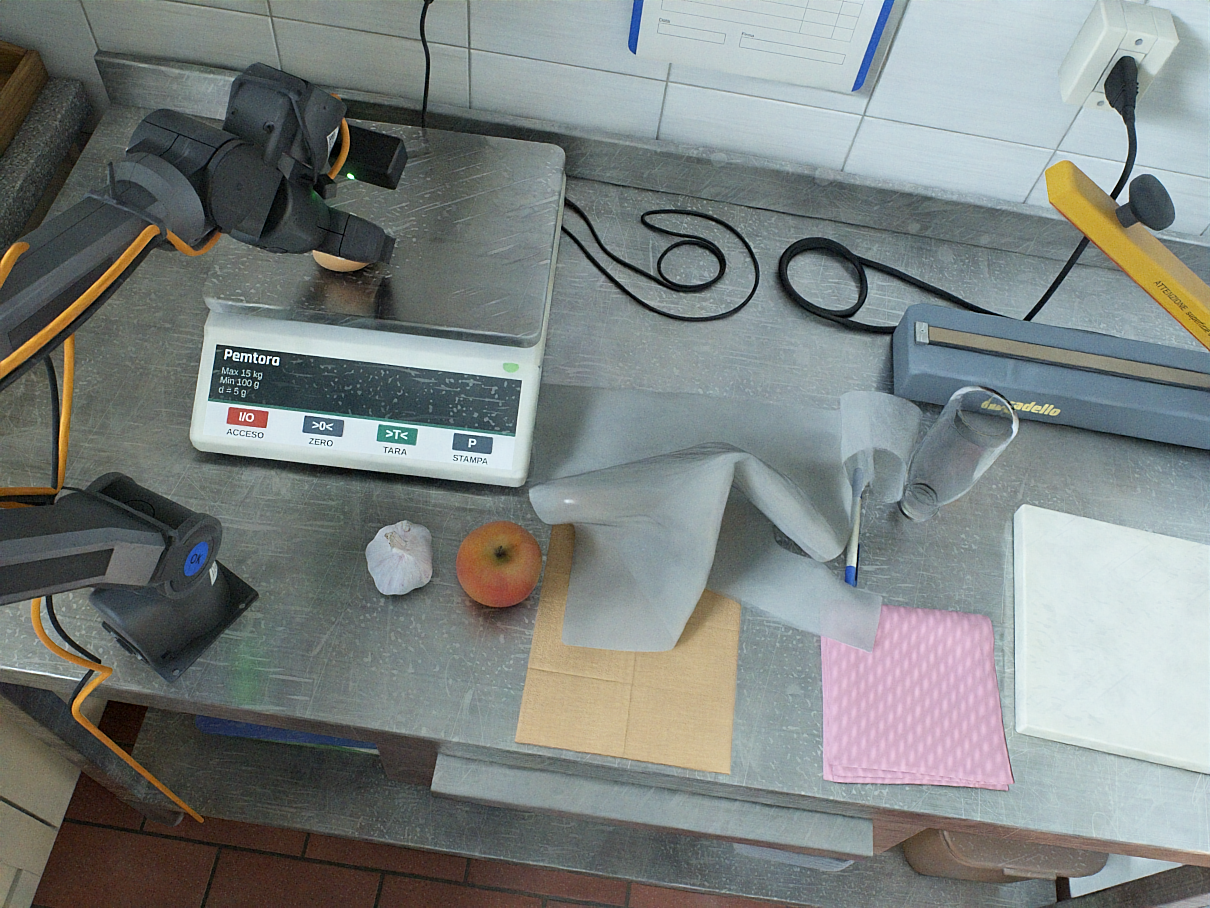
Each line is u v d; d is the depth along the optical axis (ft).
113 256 1.725
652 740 2.601
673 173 3.531
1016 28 2.997
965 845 4.107
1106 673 2.767
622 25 3.162
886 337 3.380
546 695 2.633
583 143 3.467
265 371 2.838
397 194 3.019
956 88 3.200
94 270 1.694
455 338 2.823
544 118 3.513
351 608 2.712
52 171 3.434
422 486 2.920
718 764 2.587
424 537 2.718
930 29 3.038
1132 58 2.858
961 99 3.232
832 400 3.225
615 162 3.521
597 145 3.467
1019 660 2.797
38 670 2.542
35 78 3.422
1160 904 3.723
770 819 2.703
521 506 2.920
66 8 3.354
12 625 2.593
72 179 3.373
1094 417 3.176
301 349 2.851
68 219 1.723
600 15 3.142
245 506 2.831
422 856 5.108
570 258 3.414
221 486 2.855
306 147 2.145
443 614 2.730
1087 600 2.877
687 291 3.387
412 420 2.850
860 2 2.940
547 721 2.599
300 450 2.827
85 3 3.331
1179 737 2.692
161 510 2.268
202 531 2.284
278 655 2.627
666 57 3.181
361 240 2.459
